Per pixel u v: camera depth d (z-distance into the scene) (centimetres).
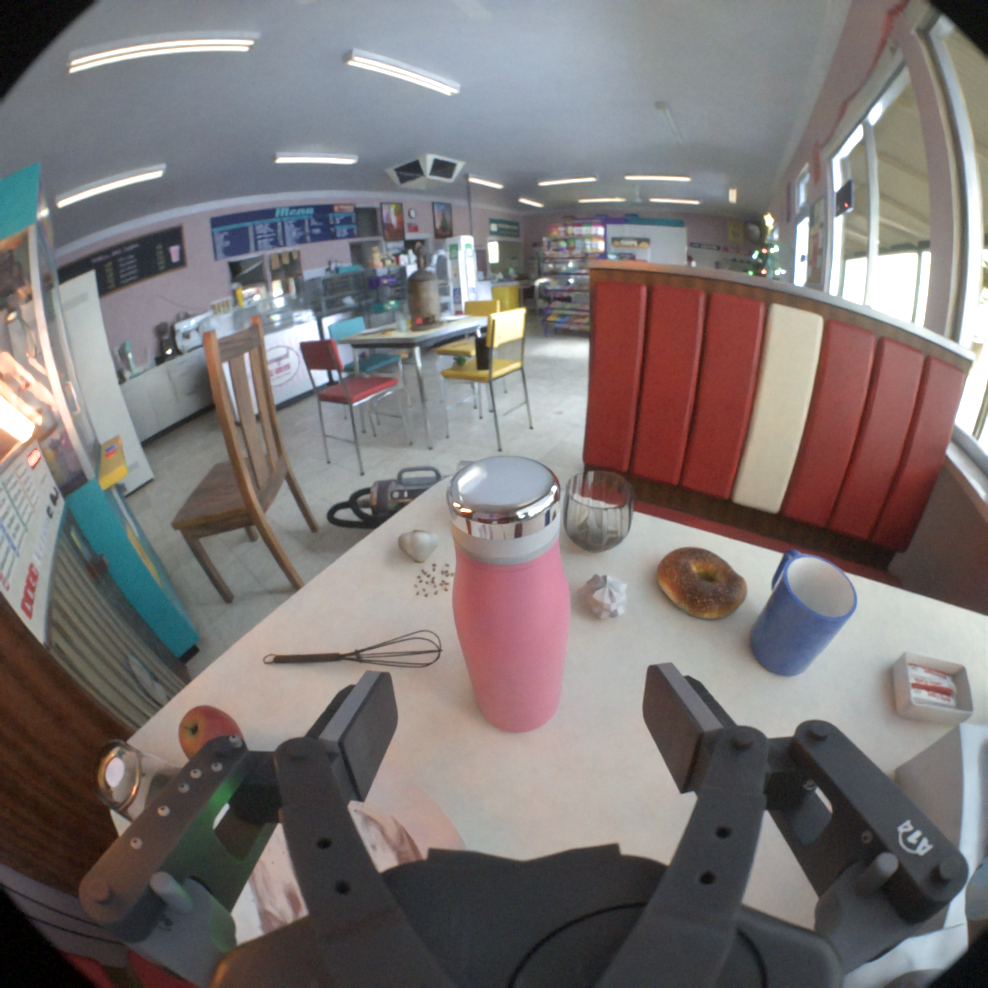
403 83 180.4
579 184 602.5
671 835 17.6
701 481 91.1
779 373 69.9
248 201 356.2
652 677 9.7
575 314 517.4
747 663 29.0
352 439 260.8
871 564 75.1
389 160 381.4
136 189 157.4
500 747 25.3
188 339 352.7
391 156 366.7
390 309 390.3
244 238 383.1
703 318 75.5
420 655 33.1
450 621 36.6
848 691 23.2
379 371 431.6
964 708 13.7
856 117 66.8
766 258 190.8
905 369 50.0
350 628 35.7
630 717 26.7
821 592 27.7
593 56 148.6
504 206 845.3
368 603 38.7
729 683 27.7
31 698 13.4
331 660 31.2
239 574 143.1
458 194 663.1
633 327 84.9
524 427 258.5
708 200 592.1
